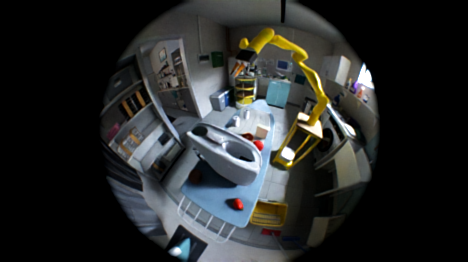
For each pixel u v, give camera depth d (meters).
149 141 0.896
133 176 0.321
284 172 1.129
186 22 0.503
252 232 0.544
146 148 0.844
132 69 0.308
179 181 1.012
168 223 0.262
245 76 1.874
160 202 0.456
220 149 0.150
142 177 0.537
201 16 0.586
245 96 2.061
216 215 0.236
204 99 2.010
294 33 1.000
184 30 0.614
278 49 1.603
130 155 0.443
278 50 1.627
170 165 1.100
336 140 0.700
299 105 2.549
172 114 2.487
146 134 0.713
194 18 0.536
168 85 2.350
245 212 0.250
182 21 0.431
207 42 1.226
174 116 2.374
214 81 2.107
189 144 1.562
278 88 2.021
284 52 1.596
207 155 0.189
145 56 1.302
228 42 1.772
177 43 1.111
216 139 0.157
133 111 0.456
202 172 0.383
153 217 0.171
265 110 0.781
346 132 0.495
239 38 1.706
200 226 0.502
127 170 0.276
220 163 0.173
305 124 0.659
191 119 2.179
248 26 1.300
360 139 0.352
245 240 0.458
